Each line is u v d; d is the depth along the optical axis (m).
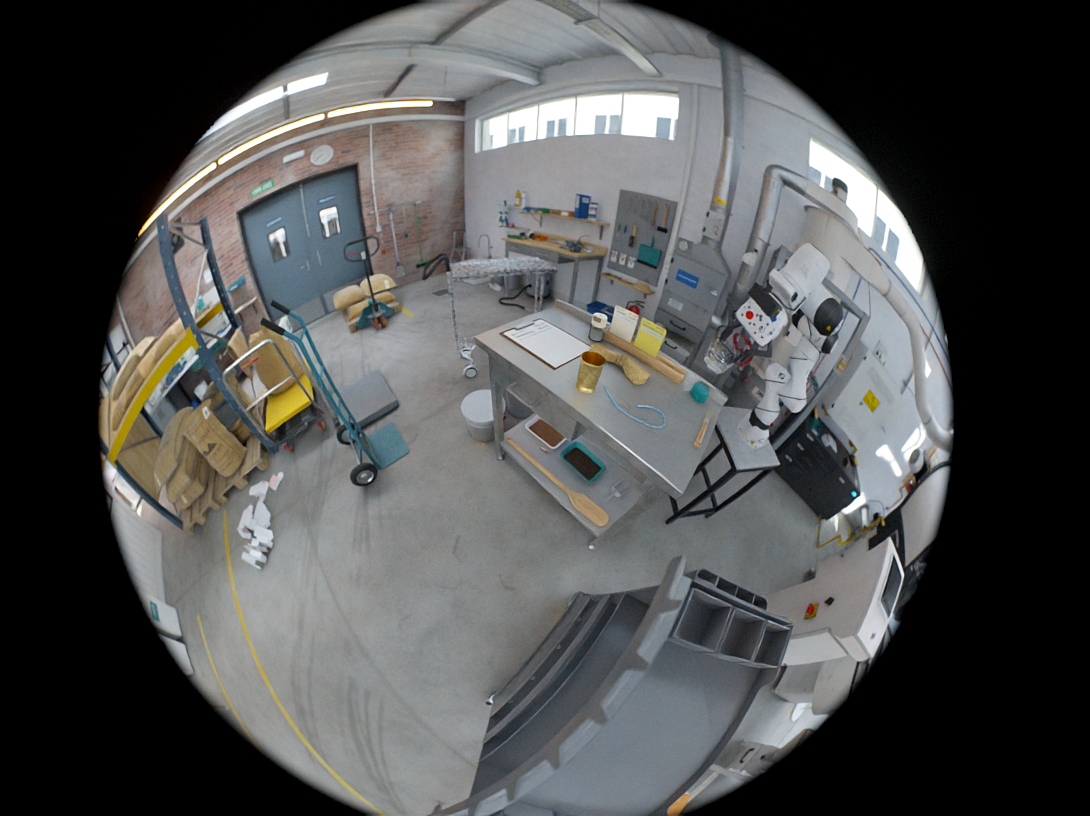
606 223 2.124
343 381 2.087
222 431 0.971
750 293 0.301
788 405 0.638
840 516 1.038
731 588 0.320
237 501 1.065
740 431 0.911
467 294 3.472
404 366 2.243
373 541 1.174
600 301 2.903
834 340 0.333
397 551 1.160
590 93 1.042
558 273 3.131
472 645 0.864
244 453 1.217
